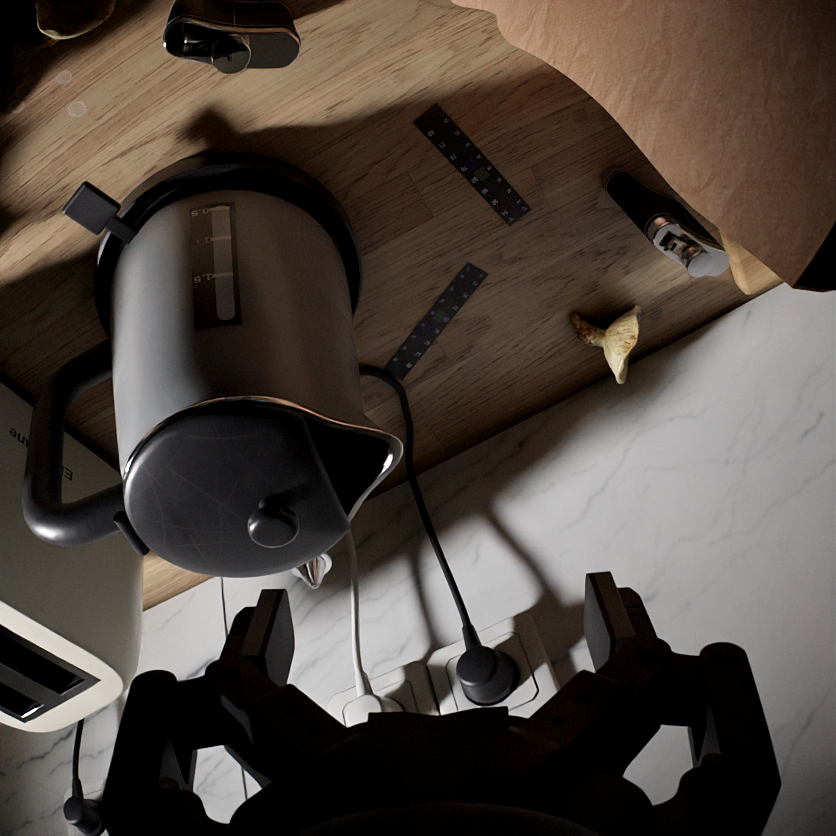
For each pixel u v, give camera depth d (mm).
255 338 393
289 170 502
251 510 392
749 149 207
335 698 603
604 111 531
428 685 576
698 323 678
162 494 377
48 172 475
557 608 578
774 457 567
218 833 148
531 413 706
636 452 630
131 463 373
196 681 196
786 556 516
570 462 654
